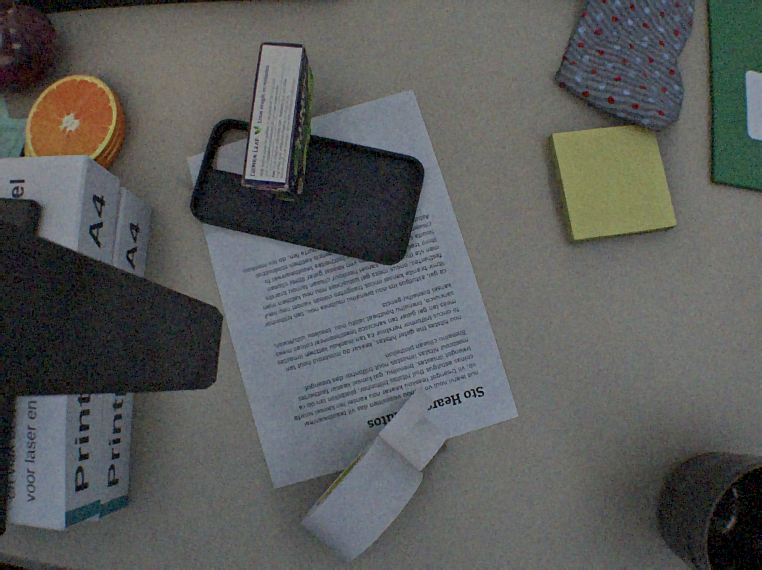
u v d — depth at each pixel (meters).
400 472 0.360
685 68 0.449
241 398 0.421
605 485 0.410
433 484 0.412
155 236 0.436
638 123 0.422
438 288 0.429
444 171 0.440
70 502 0.324
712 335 0.423
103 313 0.125
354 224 0.431
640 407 0.417
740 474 0.314
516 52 0.452
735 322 0.423
